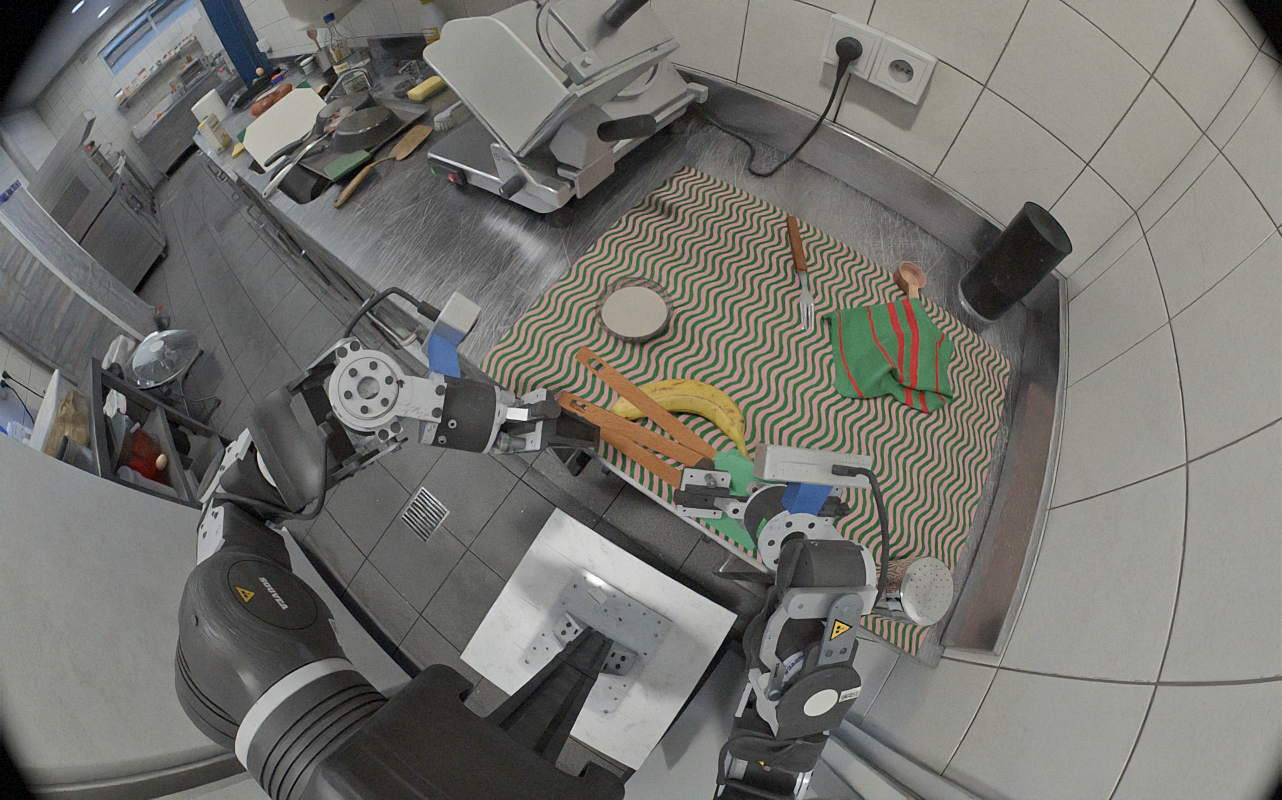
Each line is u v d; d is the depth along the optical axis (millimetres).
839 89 527
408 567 1256
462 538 1300
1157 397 231
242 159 804
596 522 1332
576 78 334
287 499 256
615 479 1382
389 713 145
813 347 533
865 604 236
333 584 1213
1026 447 438
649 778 814
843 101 543
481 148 584
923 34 359
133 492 509
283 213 661
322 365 258
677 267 574
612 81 376
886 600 361
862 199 651
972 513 455
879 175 605
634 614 795
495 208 622
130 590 344
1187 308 196
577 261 577
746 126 684
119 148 1673
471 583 1249
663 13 555
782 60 537
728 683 877
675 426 460
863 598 235
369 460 265
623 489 1371
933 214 593
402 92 794
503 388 515
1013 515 400
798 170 670
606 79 357
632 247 587
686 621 800
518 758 174
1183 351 199
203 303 1700
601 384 509
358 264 588
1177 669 98
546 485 1370
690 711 959
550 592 816
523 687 334
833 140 604
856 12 391
